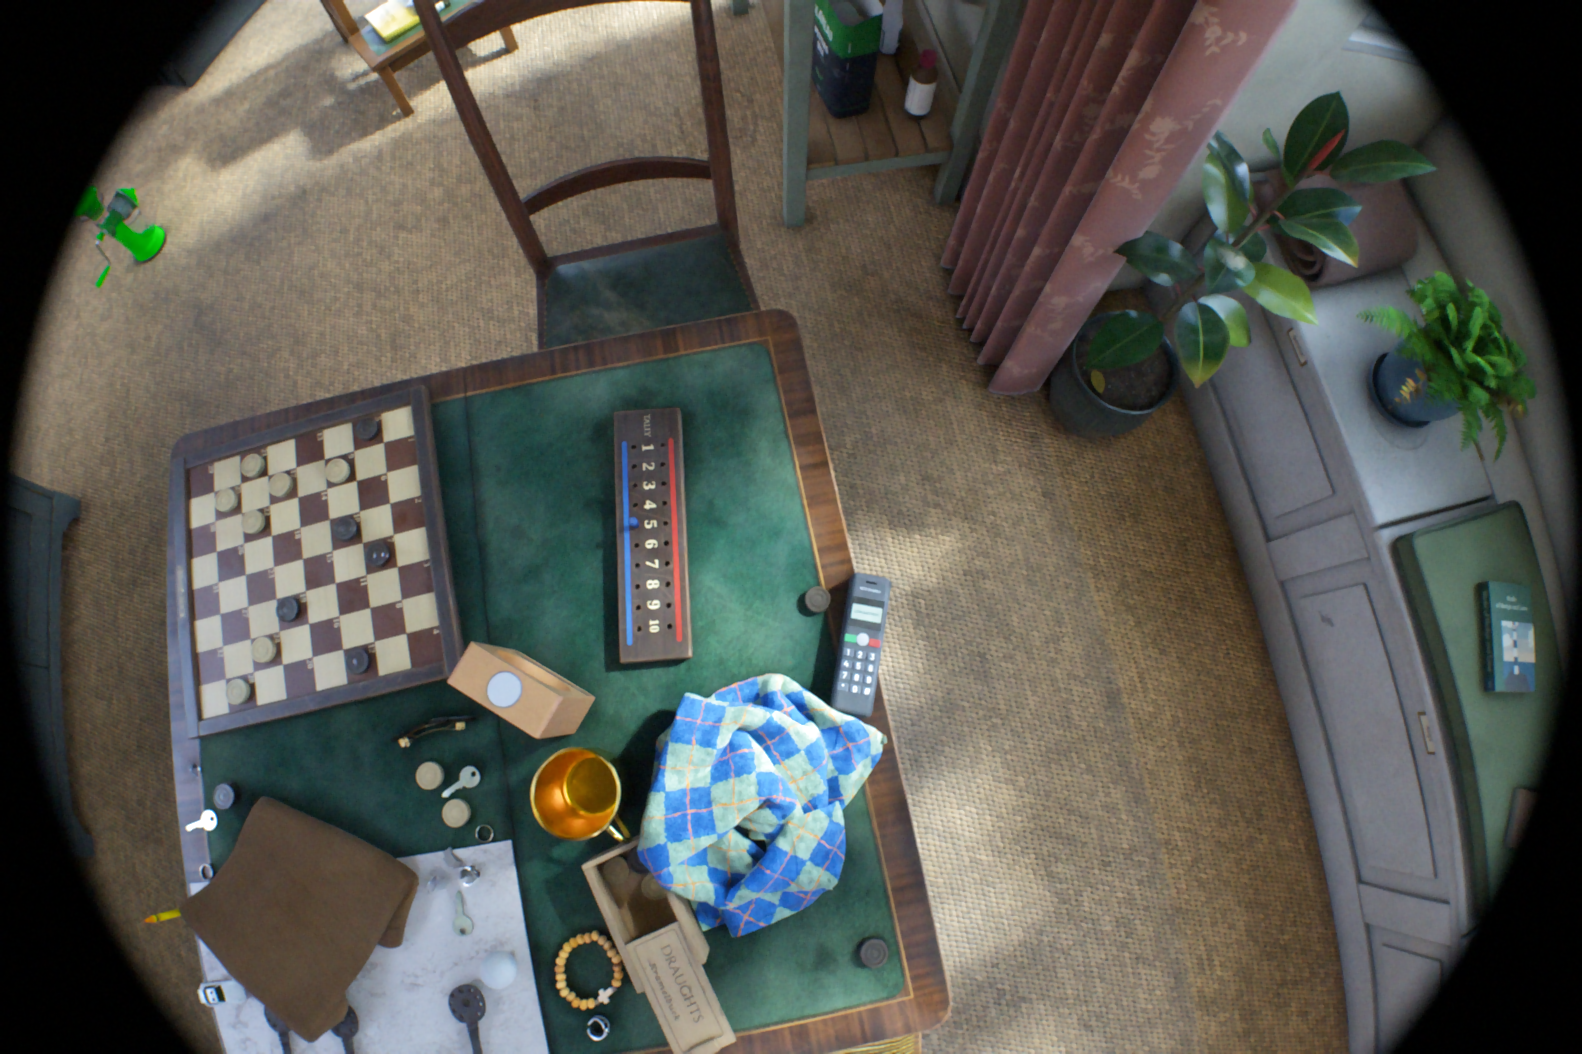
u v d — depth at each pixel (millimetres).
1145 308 1696
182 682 732
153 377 1618
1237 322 1216
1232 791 1428
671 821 669
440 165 1769
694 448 825
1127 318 1224
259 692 738
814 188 1759
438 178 1758
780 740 712
